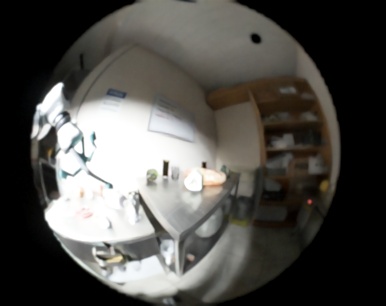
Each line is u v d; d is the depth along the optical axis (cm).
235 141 145.5
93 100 26.7
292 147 38.4
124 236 9.9
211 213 20.2
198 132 126.2
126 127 53.6
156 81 71.2
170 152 86.5
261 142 87.3
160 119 77.0
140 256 8.3
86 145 27.7
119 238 8.1
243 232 53.1
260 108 85.7
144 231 15.5
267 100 62.8
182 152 99.3
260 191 67.7
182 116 100.3
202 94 149.3
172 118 88.4
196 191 35.6
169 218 15.4
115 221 14.0
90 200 15.0
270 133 89.2
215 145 172.5
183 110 102.1
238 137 141.0
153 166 71.4
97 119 33.5
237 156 139.7
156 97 71.9
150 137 70.3
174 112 90.7
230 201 107.1
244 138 131.2
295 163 30.9
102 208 16.2
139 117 61.8
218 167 131.7
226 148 159.6
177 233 10.8
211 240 46.9
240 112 137.2
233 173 74.5
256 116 94.0
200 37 35.0
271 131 85.0
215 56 68.7
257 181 101.5
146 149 67.2
